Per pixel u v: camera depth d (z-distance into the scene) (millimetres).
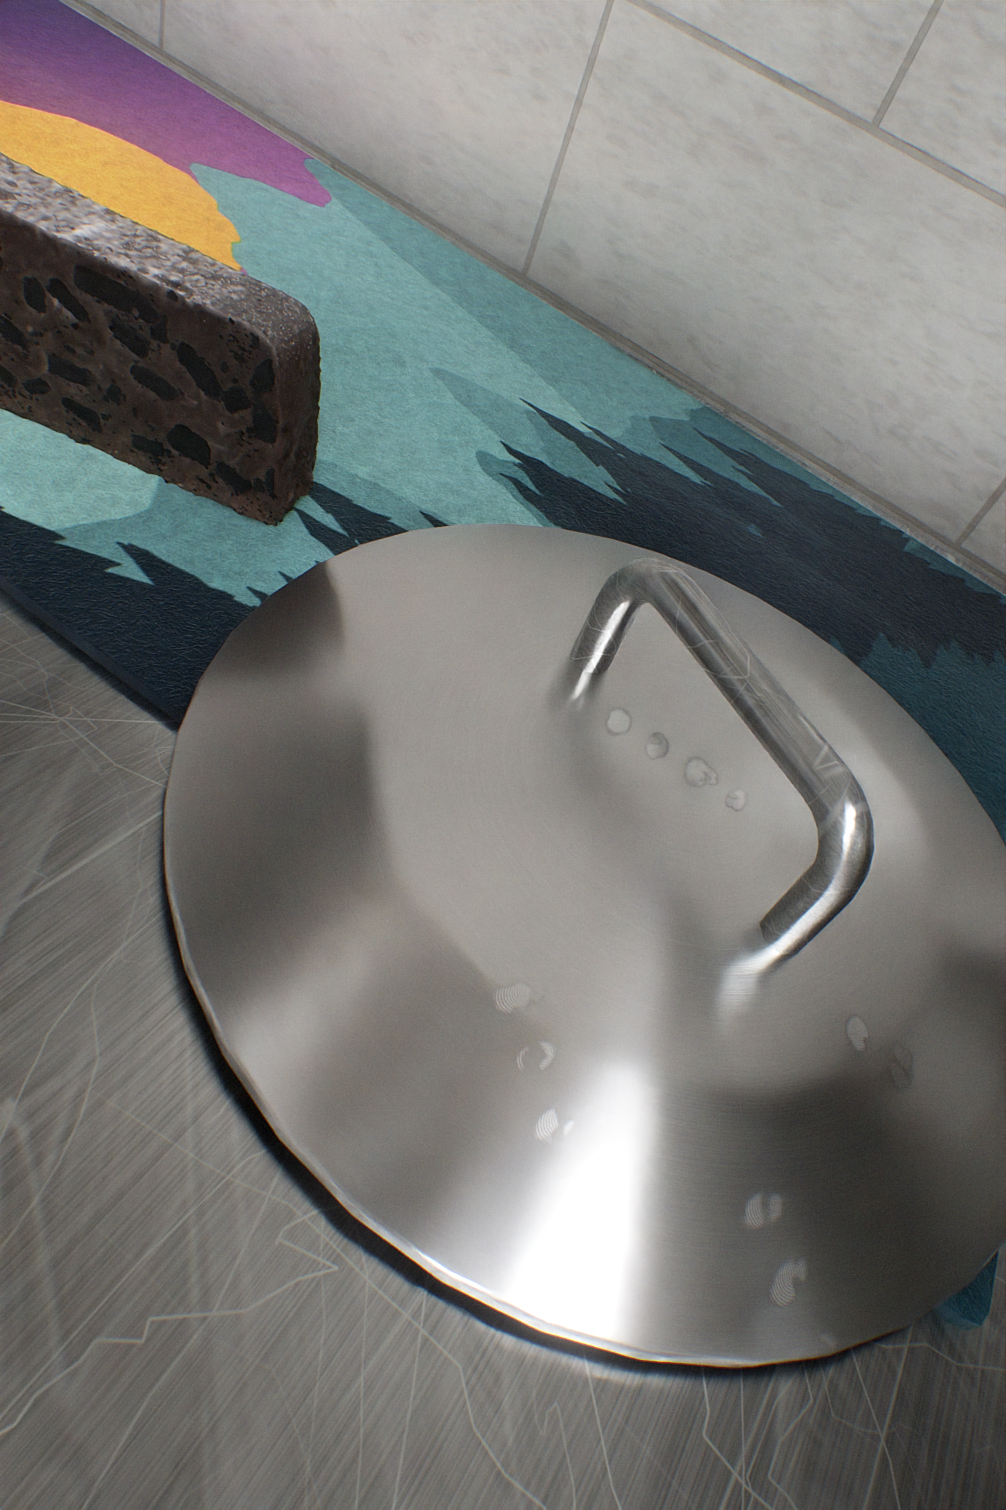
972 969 186
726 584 261
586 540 251
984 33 272
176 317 190
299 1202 131
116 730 172
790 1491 128
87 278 189
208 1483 108
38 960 141
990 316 305
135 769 168
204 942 143
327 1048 137
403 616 198
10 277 193
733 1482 126
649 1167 138
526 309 351
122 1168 126
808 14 290
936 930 186
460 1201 129
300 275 304
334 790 162
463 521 246
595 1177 135
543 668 198
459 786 169
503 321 337
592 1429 125
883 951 177
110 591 189
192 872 150
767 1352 132
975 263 300
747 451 333
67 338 199
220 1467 110
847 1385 139
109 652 179
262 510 217
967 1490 135
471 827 164
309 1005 140
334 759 167
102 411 209
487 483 262
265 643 187
